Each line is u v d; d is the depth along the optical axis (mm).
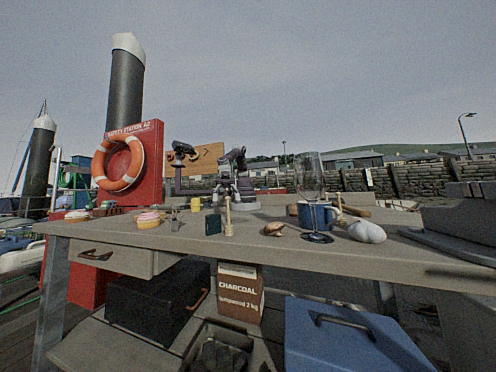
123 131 1254
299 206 316
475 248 164
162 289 520
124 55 1946
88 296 726
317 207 287
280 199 769
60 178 1381
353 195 659
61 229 427
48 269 489
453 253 166
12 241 1032
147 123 1155
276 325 521
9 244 1014
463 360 424
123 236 330
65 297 510
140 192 1086
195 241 262
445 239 194
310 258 196
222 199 889
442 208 212
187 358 397
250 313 535
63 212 920
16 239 1046
